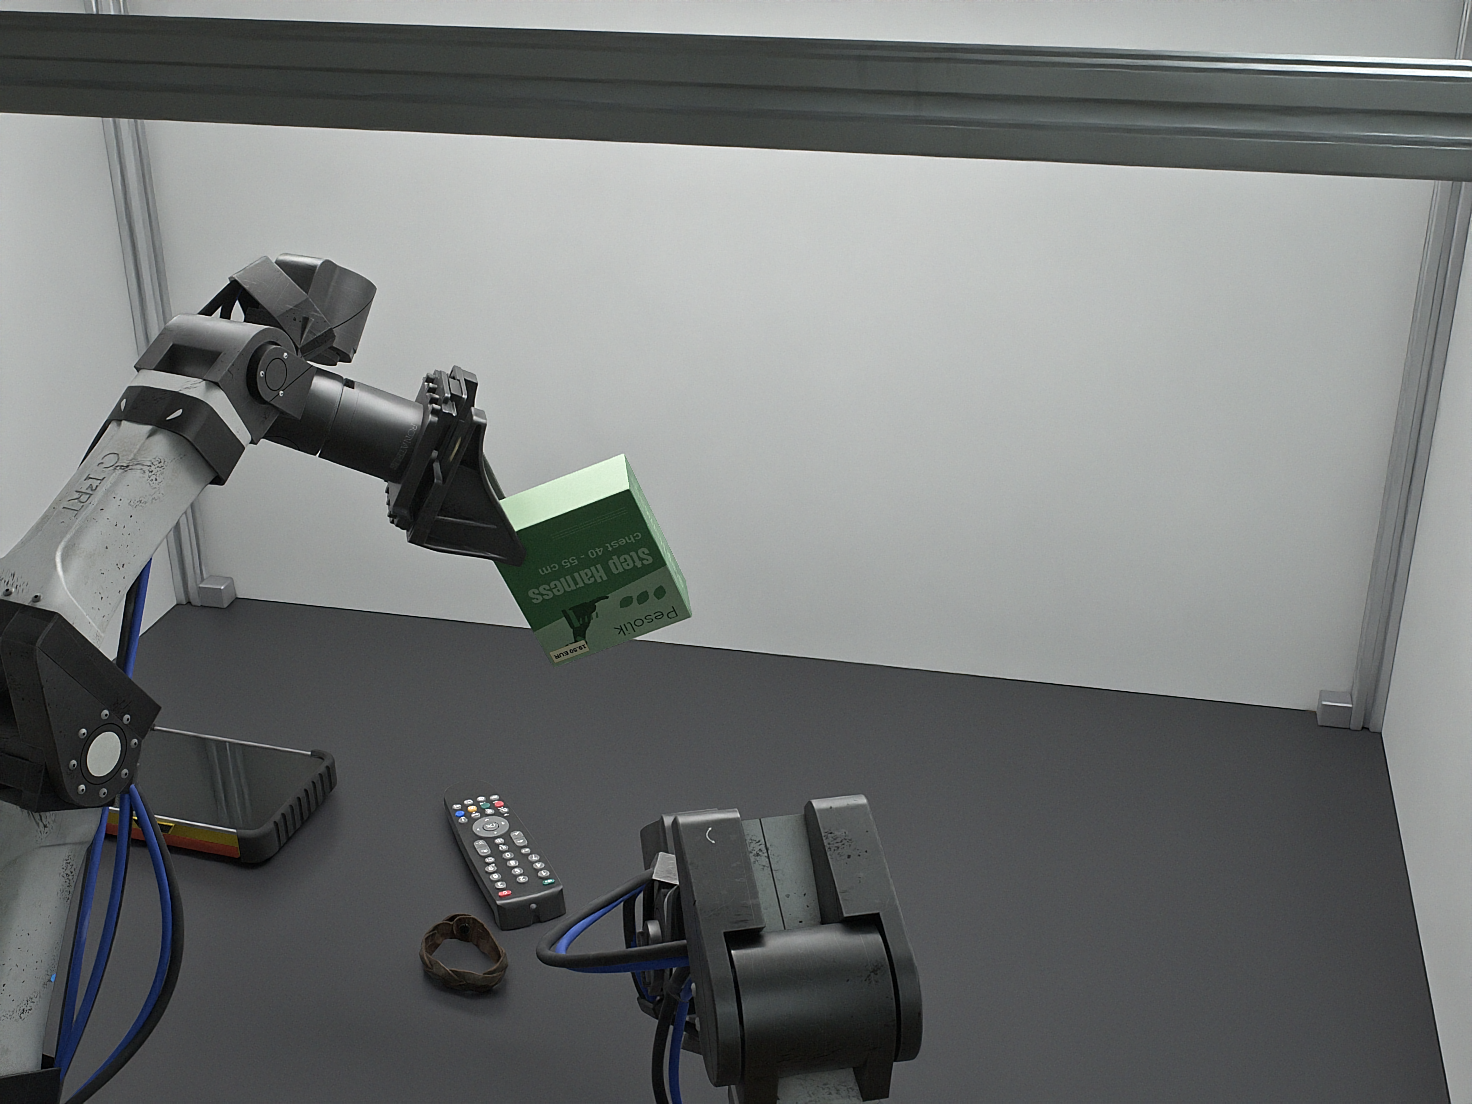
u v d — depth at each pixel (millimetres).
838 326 1737
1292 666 1779
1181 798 1653
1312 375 1654
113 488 1032
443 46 571
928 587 1833
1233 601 1764
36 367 1719
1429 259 1558
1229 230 1616
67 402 1775
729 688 1841
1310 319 1633
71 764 998
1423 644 1572
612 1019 1377
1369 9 1513
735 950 769
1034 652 1836
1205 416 1693
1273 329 1644
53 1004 1396
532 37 583
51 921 1039
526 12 1676
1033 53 550
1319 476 1692
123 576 1040
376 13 1709
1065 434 1731
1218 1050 1343
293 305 1150
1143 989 1407
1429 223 1565
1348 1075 1318
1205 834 1600
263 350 1096
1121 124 540
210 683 1854
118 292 1846
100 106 607
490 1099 1299
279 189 1809
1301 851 1575
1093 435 1725
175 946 1065
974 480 1772
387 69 578
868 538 1825
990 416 1740
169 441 1054
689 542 1873
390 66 578
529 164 1738
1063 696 1823
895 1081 1314
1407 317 1613
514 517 1248
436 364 1852
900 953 770
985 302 1694
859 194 1678
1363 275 1606
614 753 1727
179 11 1753
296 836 1602
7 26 603
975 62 537
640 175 1718
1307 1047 1346
